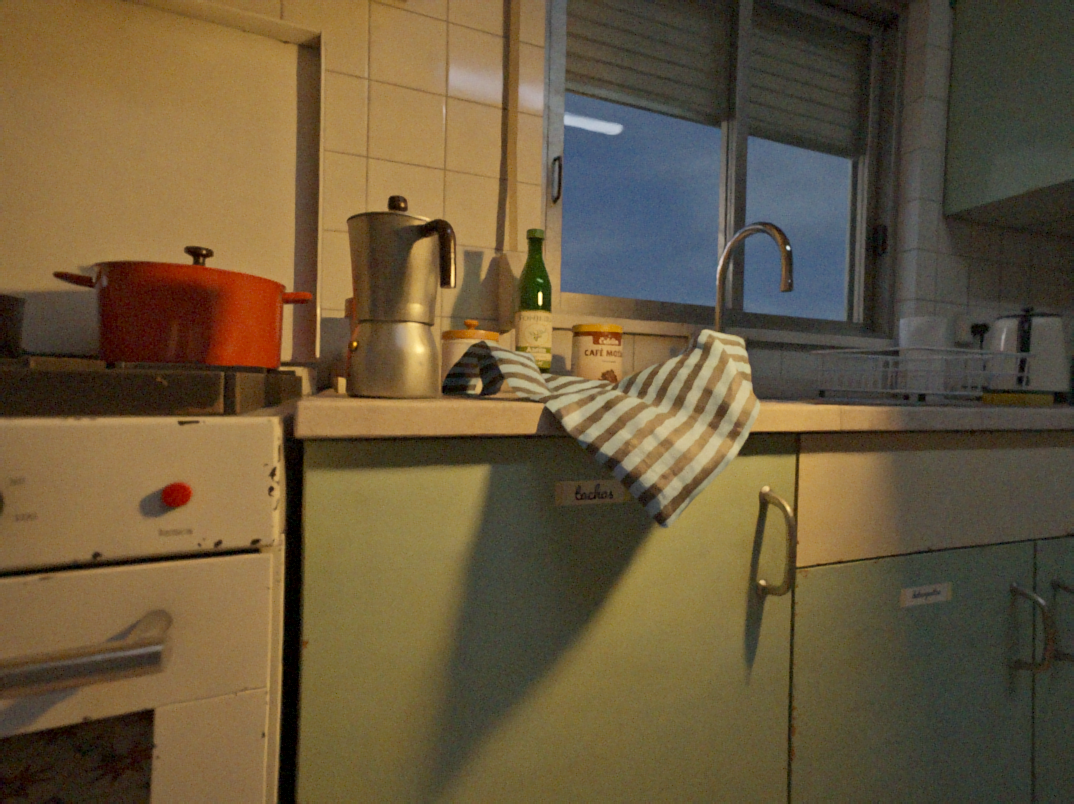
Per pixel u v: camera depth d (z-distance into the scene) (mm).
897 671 691
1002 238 1679
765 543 609
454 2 1053
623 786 549
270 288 733
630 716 550
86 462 356
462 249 1071
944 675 724
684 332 1235
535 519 507
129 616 362
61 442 351
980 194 1484
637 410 492
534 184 1122
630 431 476
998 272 1677
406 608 466
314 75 907
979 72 1497
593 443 470
